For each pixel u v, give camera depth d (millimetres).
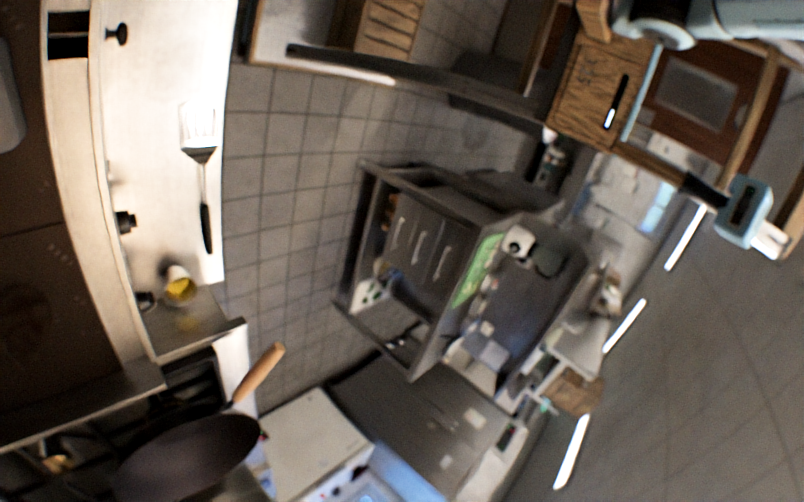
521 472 3029
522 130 1828
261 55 883
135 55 328
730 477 563
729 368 944
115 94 336
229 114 1069
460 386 3223
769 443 488
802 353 531
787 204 373
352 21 911
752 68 934
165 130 430
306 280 1970
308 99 1294
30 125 174
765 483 409
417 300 2481
